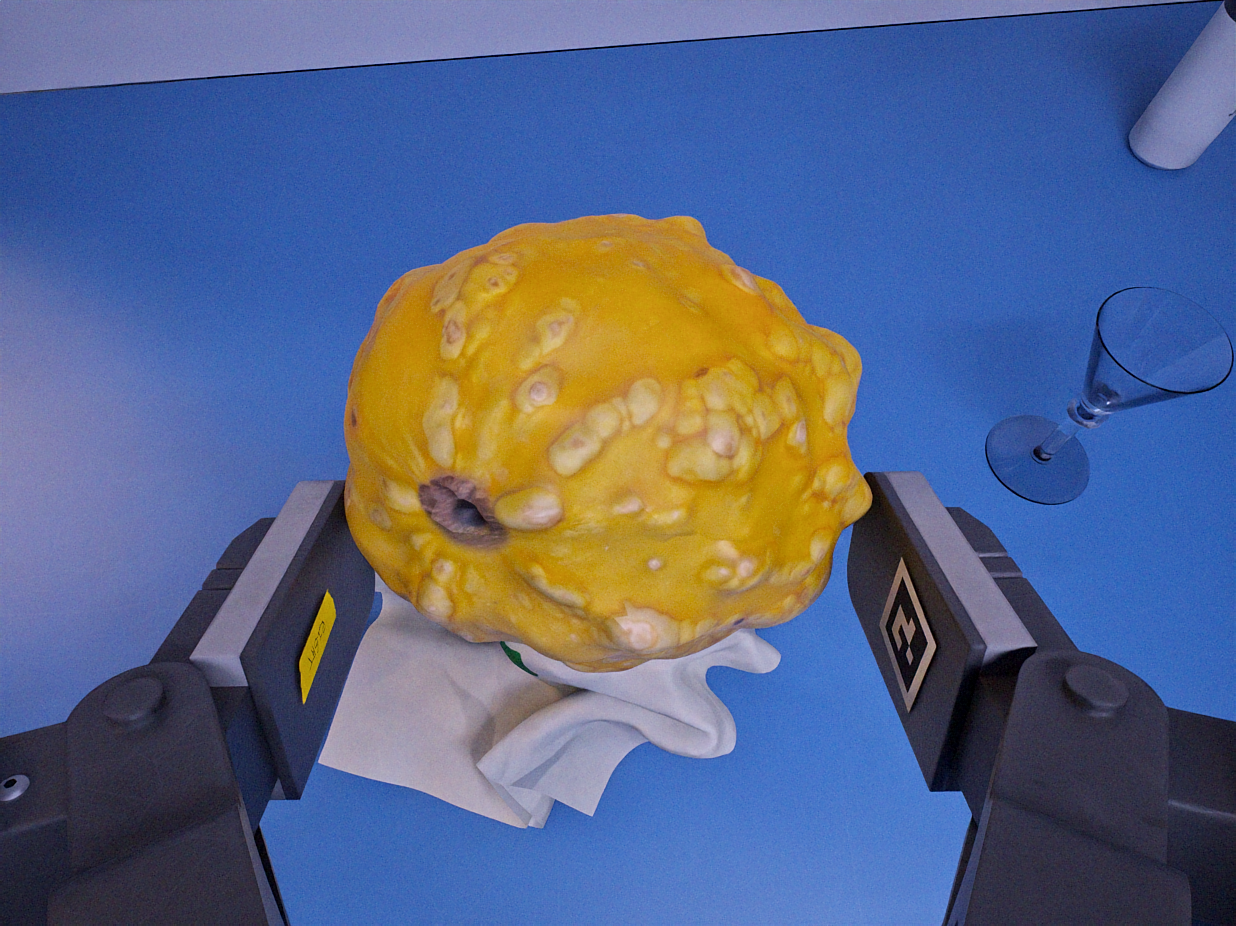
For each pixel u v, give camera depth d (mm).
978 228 616
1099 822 62
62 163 625
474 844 407
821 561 103
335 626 104
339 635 106
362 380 89
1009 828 56
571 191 624
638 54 705
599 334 80
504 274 82
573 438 78
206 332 552
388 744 416
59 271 575
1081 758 67
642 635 87
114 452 507
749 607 97
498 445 80
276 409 525
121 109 656
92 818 64
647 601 87
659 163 641
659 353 81
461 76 685
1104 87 699
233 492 496
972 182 640
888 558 103
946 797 423
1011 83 699
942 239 610
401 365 84
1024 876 53
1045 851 54
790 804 419
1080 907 51
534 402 78
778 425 86
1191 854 71
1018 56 716
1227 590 481
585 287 82
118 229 595
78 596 462
